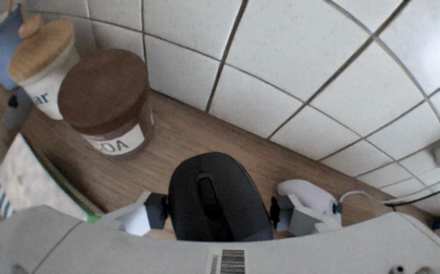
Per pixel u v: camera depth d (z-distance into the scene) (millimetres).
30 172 83
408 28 77
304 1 99
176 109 248
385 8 76
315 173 278
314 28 115
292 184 211
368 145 208
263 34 134
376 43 102
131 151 182
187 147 229
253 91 194
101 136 128
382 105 147
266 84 182
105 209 156
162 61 191
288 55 144
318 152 261
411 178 237
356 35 105
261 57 154
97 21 151
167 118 237
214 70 185
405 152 188
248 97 205
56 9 122
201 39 154
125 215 68
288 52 141
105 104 118
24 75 77
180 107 252
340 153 245
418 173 215
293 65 151
